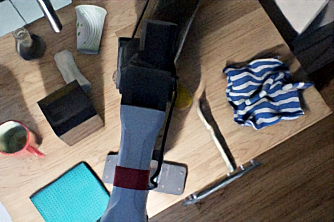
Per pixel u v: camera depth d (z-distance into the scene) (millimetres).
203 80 1071
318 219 1889
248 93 1050
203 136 1037
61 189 987
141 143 587
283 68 1075
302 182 1926
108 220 577
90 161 1015
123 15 1107
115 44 1087
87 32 1026
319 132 1983
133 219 577
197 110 1045
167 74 603
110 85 1061
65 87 903
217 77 1074
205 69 1078
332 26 1208
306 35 1199
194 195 1128
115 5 1113
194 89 1065
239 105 1042
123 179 580
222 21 1111
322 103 1065
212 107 1055
